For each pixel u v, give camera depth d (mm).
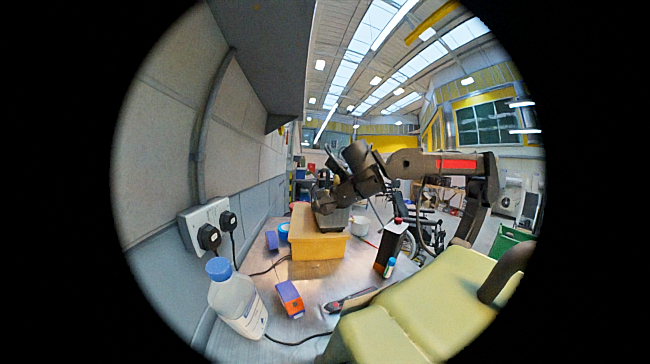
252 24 87
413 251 1034
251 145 457
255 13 63
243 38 116
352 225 642
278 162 1108
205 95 138
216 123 206
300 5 69
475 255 67
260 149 581
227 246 257
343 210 429
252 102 379
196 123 141
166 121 66
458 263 71
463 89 2754
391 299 61
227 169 291
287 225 610
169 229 77
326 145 291
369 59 5020
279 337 99
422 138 9565
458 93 3130
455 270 64
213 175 224
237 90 252
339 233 439
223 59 135
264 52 180
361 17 2231
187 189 135
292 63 240
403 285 74
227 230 204
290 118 633
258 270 300
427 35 1337
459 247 99
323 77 7406
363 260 416
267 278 278
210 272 78
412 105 8941
